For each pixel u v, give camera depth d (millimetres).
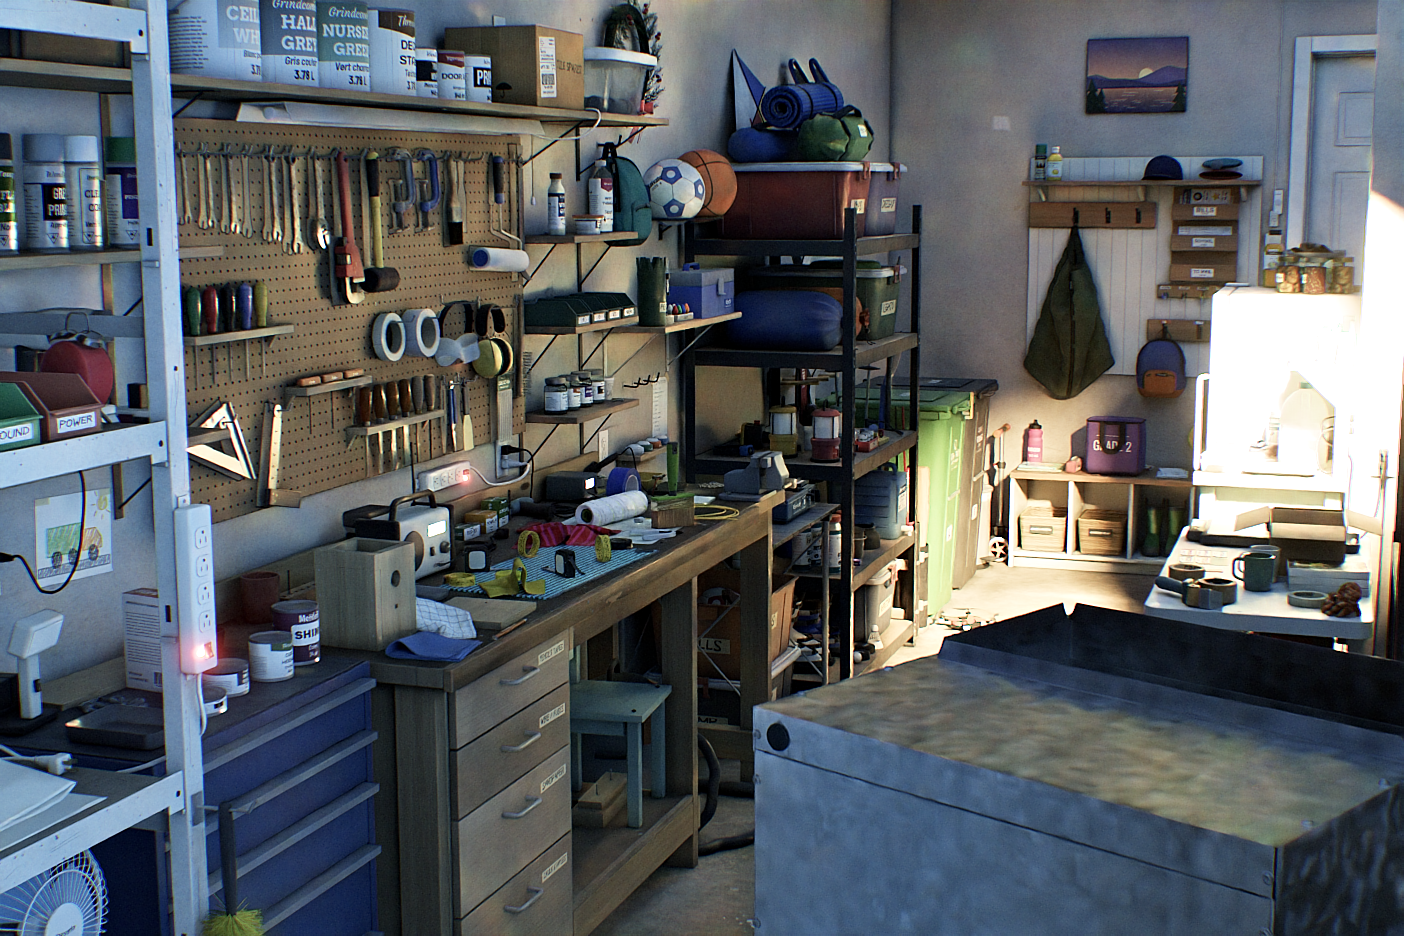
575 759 4869
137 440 2463
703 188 5781
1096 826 1545
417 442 4439
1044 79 8739
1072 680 1880
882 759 1705
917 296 7052
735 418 6977
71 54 2939
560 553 4164
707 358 6319
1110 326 8789
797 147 6578
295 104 3645
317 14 3771
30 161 3033
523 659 3763
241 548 3897
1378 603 5641
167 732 2598
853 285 6106
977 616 7740
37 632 2936
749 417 7139
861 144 6479
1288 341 6435
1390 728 1938
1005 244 8915
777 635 6029
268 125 3834
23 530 3252
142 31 2430
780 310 6276
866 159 8625
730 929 4496
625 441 5930
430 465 4680
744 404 7073
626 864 4424
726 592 5940
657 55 6033
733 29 6738
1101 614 2146
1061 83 8715
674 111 6205
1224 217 8466
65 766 2586
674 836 4738
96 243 3175
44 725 3007
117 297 3467
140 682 3213
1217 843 1465
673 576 4636
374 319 4287
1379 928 1589
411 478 4589
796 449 6433
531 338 5216
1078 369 8743
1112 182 8459
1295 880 1455
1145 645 2140
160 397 2520
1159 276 8678
